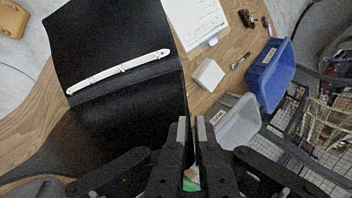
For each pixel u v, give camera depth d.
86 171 0.124
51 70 0.328
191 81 0.579
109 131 0.181
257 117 0.679
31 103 0.307
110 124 0.197
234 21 0.572
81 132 0.203
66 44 0.291
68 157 0.152
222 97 0.682
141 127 0.168
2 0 0.620
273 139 1.635
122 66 0.319
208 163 0.075
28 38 0.704
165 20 0.284
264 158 0.073
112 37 0.295
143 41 0.302
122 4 0.264
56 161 0.148
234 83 0.699
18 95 0.780
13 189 0.359
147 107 0.208
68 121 0.268
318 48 1.756
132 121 0.186
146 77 0.334
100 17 0.273
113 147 0.149
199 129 0.108
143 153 0.085
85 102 0.343
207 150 0.085
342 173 3.240
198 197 0.057
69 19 0.261
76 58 0.310
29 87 0.804
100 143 0.163
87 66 0.321
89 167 0.129
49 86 0.339
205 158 0.079
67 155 0.157
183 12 0.459
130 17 0.278
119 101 0.265
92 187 0.058
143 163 0.081
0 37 0.666
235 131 0.772
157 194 0.054
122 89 0.326
